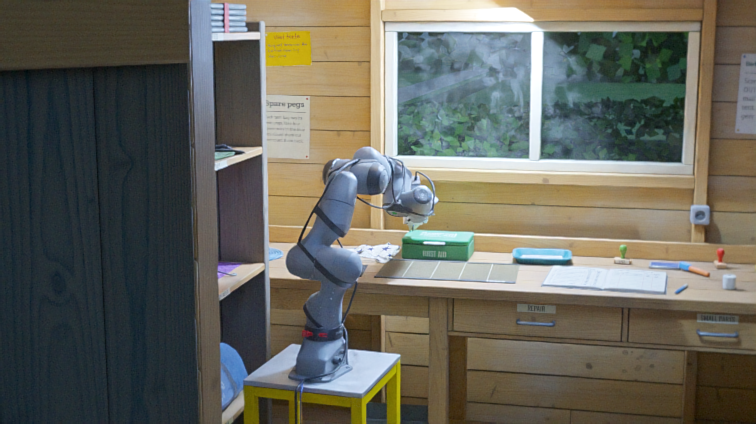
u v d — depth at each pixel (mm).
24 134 1022
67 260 1080
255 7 4273
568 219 4140
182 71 1189
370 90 4157
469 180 4128
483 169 4152
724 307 3397
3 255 1015
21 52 984
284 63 4284
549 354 4248
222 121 3533
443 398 3701
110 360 1142
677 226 4052
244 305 3628
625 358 4183
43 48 1004
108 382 1146
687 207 4032
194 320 1281
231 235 3595
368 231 4225
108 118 1107
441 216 4250
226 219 3589
